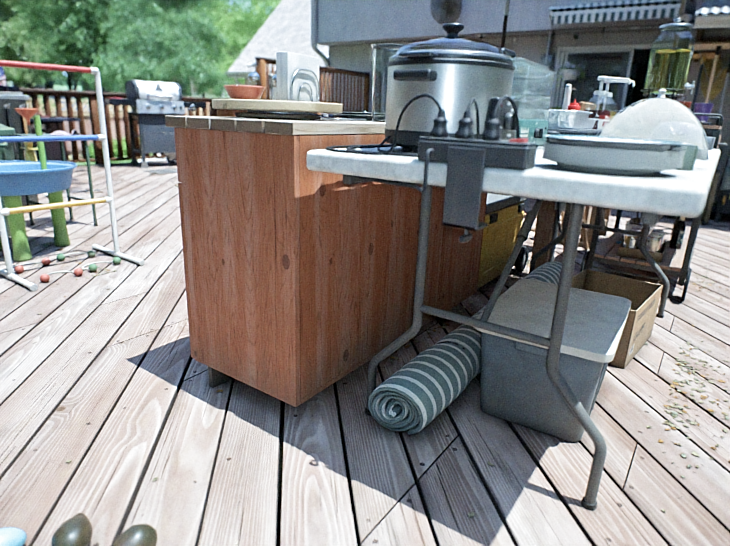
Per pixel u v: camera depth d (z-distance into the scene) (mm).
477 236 2141
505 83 1061
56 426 1323
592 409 1445
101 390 1502
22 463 1180
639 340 1857
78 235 3272
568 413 1315
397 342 1314
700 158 1325
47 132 5903
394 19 9440
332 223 1298
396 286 1645
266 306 1305
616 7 7254
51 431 1302
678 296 2535
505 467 1236
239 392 1523
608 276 2105
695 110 2757
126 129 7489
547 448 1314
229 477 1167
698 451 1320
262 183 1211
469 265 2133
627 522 1075
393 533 1027
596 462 1074
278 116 1287
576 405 1074
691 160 964
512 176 857
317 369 1375
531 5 8014
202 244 1404
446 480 1184
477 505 1110
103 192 4930
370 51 10125
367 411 1428
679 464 1267
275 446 1282
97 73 2529
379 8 9566
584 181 793
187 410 1420
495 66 1024
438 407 1352
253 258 1292
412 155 1022
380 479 1179
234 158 1248
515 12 8178
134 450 1245
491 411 1442
